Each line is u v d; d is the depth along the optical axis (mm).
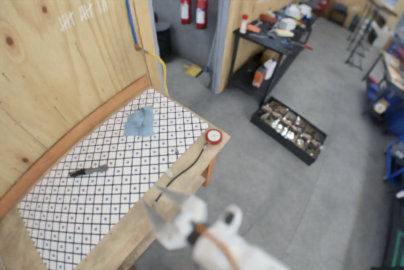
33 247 585
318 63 3272
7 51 415
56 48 596
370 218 1520
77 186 799
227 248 248
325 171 1875
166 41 2561
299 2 3011
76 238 655
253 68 2552
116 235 692
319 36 4246
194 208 355
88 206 750
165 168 892
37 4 417
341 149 2061
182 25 2454
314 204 1654
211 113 2288
